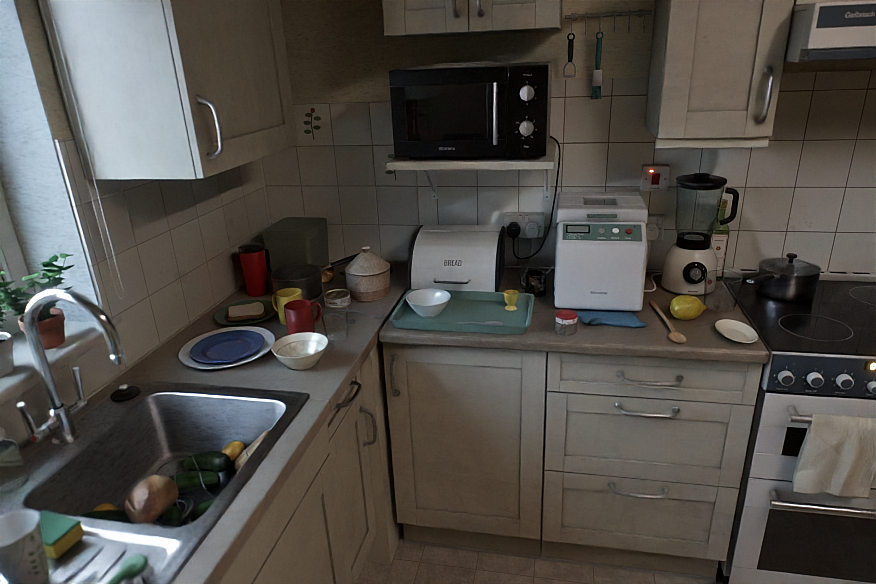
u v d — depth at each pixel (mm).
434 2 1682
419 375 1862
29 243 1495
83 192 1453
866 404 1579
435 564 2118
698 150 1981
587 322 1775
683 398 1707
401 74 1706
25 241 1495
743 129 1643
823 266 2042
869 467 1574
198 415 1502
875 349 1562
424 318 1852
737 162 1972
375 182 2250
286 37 2114
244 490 1148
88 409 1443
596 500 1910
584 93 1984
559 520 1959
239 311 1902
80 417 1404
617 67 1942
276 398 1451
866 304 1825
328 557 1600
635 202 1886
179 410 1509
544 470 1897
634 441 1801
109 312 1553
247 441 1497
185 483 1385
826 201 1963
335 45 2091
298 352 1643
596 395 1759
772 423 1652
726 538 1858
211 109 1426
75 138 1417
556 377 1762
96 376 1518
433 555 2156
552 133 2052
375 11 2022
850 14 1381
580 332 1725
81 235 1459
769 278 1798
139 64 1316
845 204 1956
